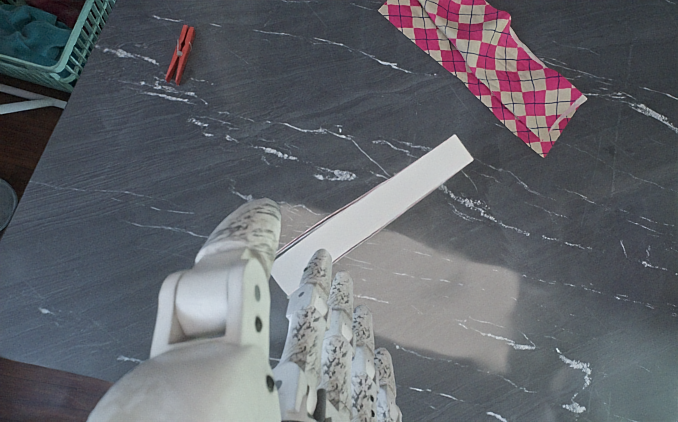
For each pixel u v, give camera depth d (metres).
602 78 0.529
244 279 0.056
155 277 0.374
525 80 0.491
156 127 0.401
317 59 0.451
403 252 0.427
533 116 0.487
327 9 0.466
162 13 0.425
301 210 0.414
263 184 0.411
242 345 0.051
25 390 0.955
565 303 0.454
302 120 0.433
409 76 0.471
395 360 0.403
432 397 0.403
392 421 0.150
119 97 0.399
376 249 0.422
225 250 0.067
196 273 0.060
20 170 1.045
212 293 0.056
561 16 0.536
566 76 0.518
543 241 0.464
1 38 0.933
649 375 0.457
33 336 0.345
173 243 0.383
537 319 0.443
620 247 0.483
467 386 0.413
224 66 0.428
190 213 0.391
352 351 0.149
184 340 0.057
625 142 0.516
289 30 0.451
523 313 0.441
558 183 0.483
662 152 0.525
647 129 0.528
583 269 0.467
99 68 0.401
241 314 0.053
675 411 0.455
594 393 0.439
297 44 0.450
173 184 0.393
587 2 0.550
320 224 0.202
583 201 0.486
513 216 0.462
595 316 0.458
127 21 0.416
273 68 0.438
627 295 0.472
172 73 0.410
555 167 0.487
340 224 0.204
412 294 0.420
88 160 0.382
